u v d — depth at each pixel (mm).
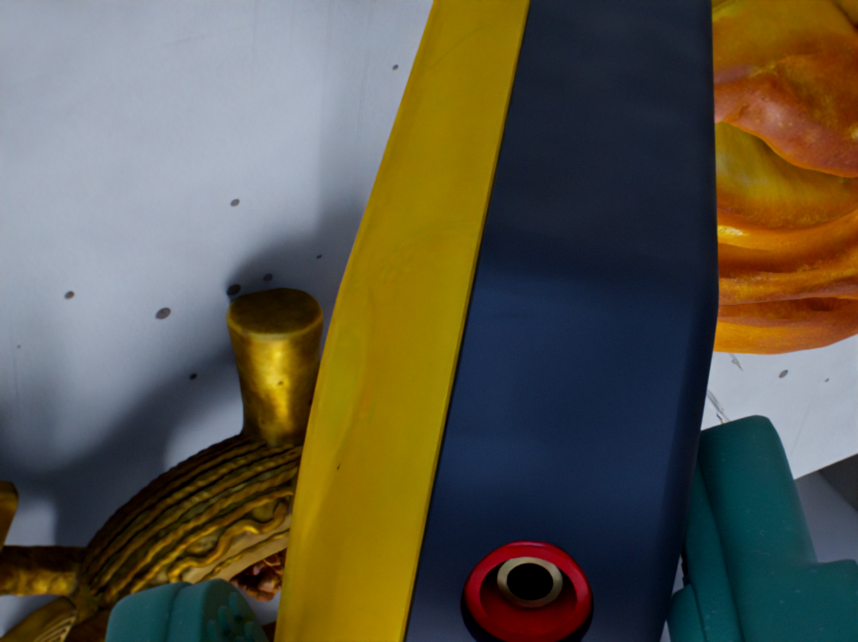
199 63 336
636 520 157
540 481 157
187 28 329
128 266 364
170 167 351
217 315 388
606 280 162
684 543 165
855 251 413
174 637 175
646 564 157
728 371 521
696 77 202
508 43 200
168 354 389
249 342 376
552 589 161
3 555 386
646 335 161
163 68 332
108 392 388
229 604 186
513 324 160
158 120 341
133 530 385
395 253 166
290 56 346
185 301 380
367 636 160
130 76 330
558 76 195
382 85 365
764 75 358
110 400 390
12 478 391
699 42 211
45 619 357
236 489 384
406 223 170
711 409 487
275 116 356
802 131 367
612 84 196
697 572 162
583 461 157
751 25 361
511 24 205
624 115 190
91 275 360
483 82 191
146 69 330
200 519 382
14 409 376
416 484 156
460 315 160
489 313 160
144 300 373
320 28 345
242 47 339
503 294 161
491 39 201
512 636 161
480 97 188
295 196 375
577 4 213
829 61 365
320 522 163
